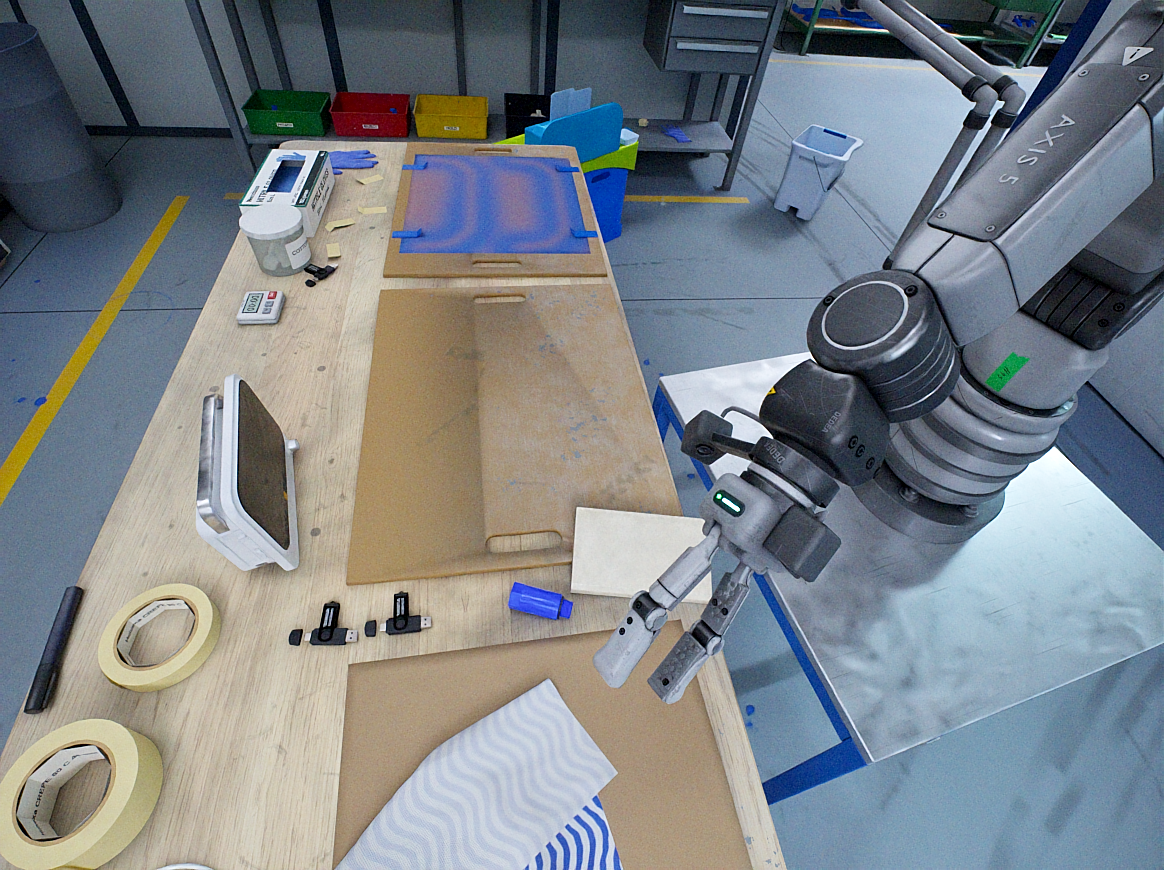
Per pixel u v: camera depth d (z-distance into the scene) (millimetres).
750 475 281
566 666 640
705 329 2236
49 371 1821
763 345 2203
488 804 538
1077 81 255
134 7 2507
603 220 2473
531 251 1159
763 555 275
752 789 575
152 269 2203
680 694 301
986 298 258
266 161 1194
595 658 277
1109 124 236
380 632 647
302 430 826
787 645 1435
